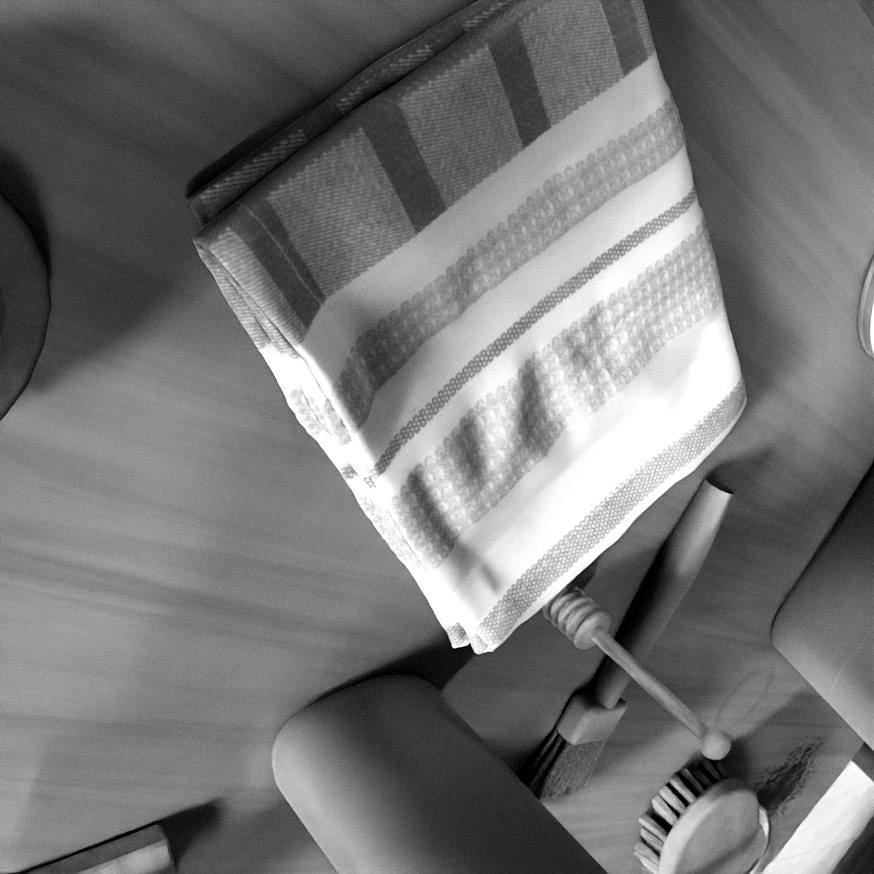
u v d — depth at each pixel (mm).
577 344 364
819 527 596
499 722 488
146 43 236
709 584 544
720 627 580
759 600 594
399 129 270
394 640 409
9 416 264
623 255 356
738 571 557
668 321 388
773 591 601
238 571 342
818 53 384
